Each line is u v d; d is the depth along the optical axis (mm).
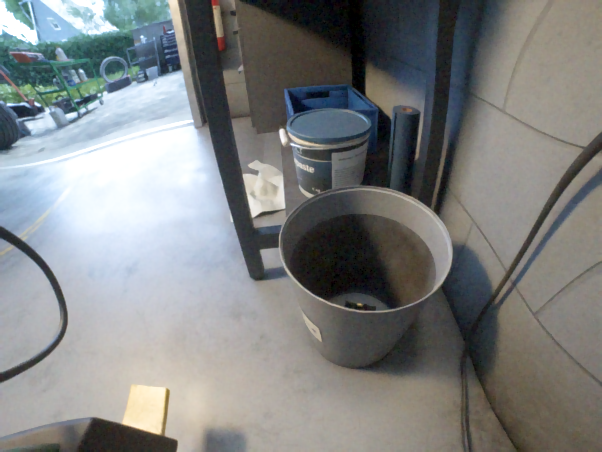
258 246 698
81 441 132
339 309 353
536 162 318
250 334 655
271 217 993
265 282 778
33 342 622
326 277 663
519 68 315
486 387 456
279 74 1059
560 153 278
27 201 1344
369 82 1084
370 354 491
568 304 287
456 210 600
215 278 799
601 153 242
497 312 443
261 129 1214
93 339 629
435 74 449
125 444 160
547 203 278
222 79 457
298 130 668
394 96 859
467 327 560
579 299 274
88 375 547
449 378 506
